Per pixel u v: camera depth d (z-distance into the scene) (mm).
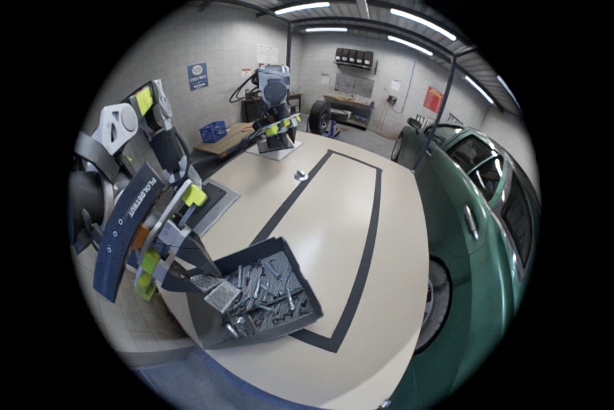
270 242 269
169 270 83
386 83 2419
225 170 522
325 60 2618
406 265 295
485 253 171
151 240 71
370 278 280
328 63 2679
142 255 60
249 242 327
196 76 1036
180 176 246
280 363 147
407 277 272
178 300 190
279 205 411
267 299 240
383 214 412
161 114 122
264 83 239
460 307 175
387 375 98
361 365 137
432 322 274
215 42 731
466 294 182
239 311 212
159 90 79
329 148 687
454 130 1978
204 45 633
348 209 417
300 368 141
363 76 2601
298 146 664
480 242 219
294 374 130
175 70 617
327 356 162
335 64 2629
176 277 86
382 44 1391
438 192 683
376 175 558
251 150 617
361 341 180
